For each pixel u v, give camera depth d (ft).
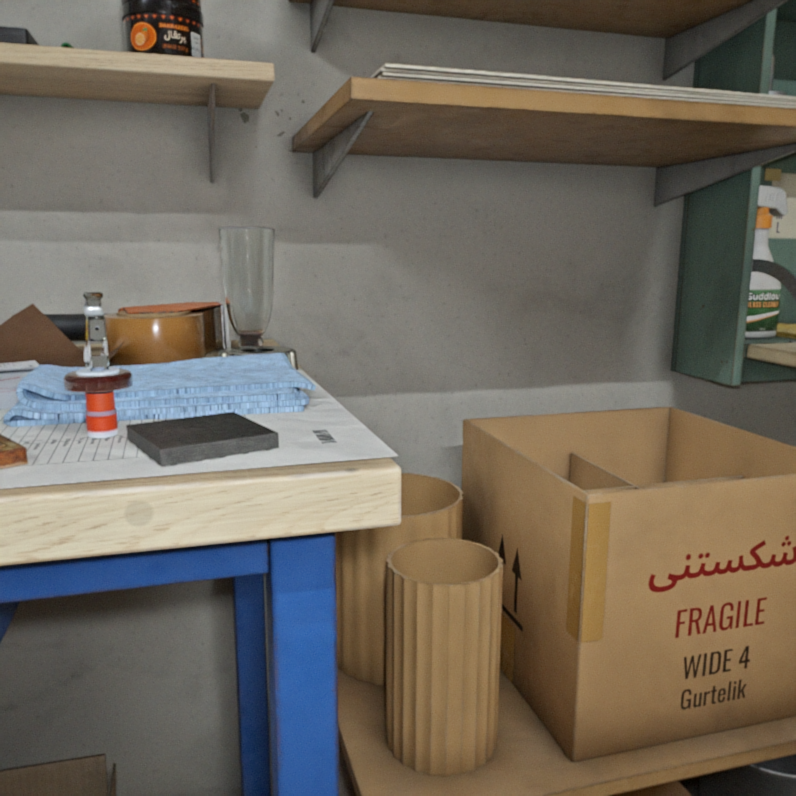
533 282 3.561
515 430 3.466
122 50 2.884
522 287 3.550
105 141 2.928
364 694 2.919
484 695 2.466
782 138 2.682
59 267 2.968
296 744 1.530
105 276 3.022
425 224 3.357
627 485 3.109
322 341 3.326
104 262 3.011
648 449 3.696
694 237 3.640
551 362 3.671
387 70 2.081
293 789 1.549
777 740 2.657
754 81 3.212
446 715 2.419
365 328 3.371
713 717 2.677
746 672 2.680
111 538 1.215
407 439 3.533
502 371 3.605
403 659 2.441
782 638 2.698
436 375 3.512
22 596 1.335
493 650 2.475
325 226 3.233
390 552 2.584
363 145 2.919
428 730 2.441
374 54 3.152
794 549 2.630
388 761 2.537
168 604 3.359
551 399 3.711
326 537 1.461
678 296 3.782
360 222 3.272
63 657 3.271
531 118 2.305
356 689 2.952
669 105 2.294
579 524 2.398
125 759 3.442
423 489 3.372
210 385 1.823
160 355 2.482
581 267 3.617
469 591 2.352
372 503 1.333
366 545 2.887
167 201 3.034
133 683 3.383
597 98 2.223
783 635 2.697
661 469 3.742
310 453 1.410
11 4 2.753
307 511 1.301
